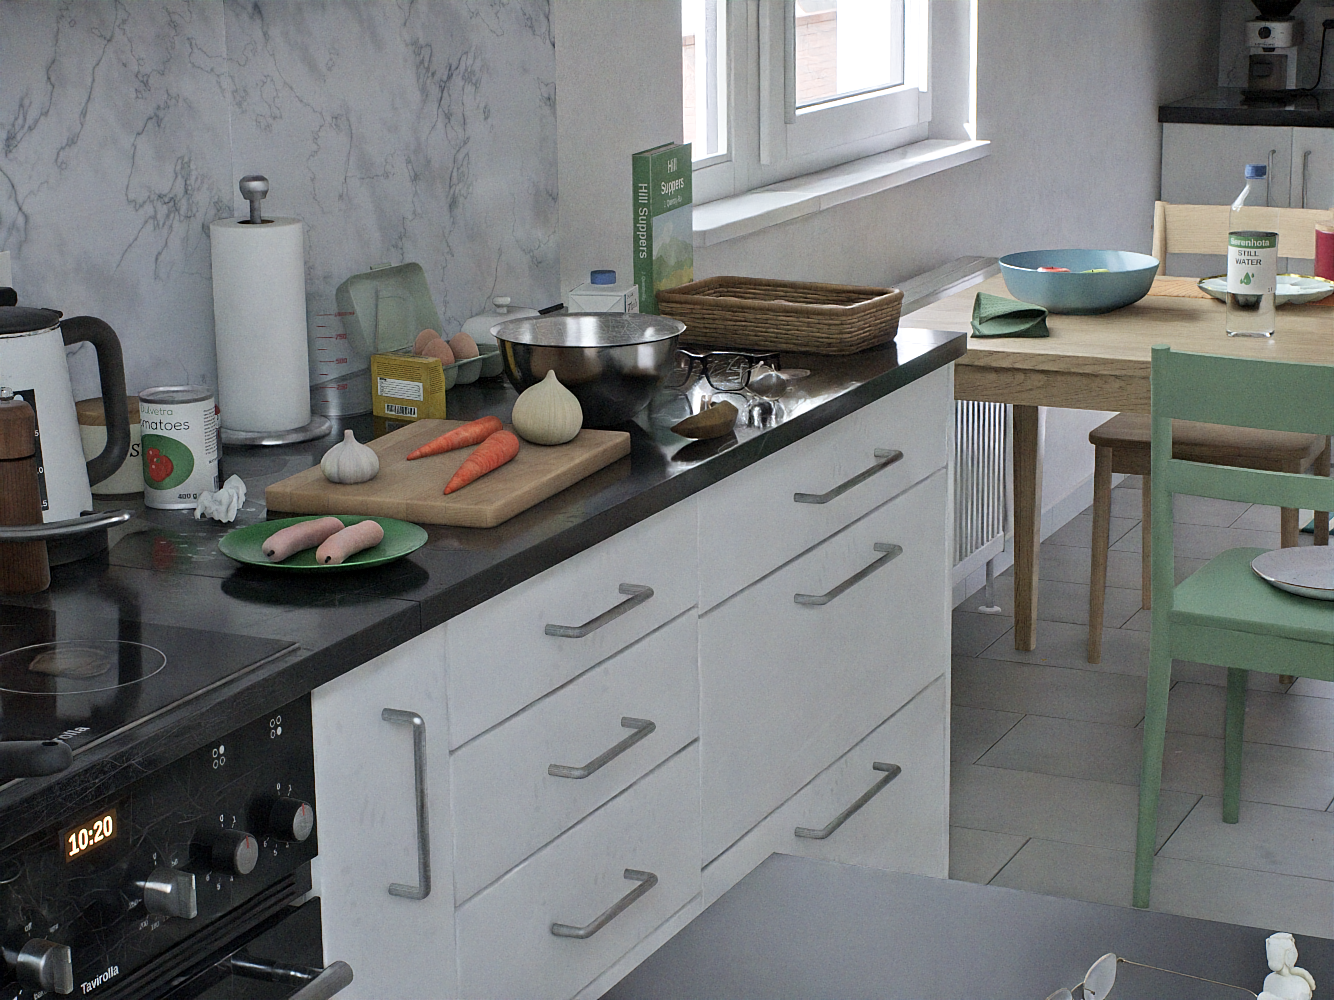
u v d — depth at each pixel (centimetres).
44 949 188.4
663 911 289.1
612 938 277.9
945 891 218.4
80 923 194.9
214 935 211.6
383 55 334.0
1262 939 208.0
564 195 384.4
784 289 362.1
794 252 464.0
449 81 349.3
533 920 261.1
